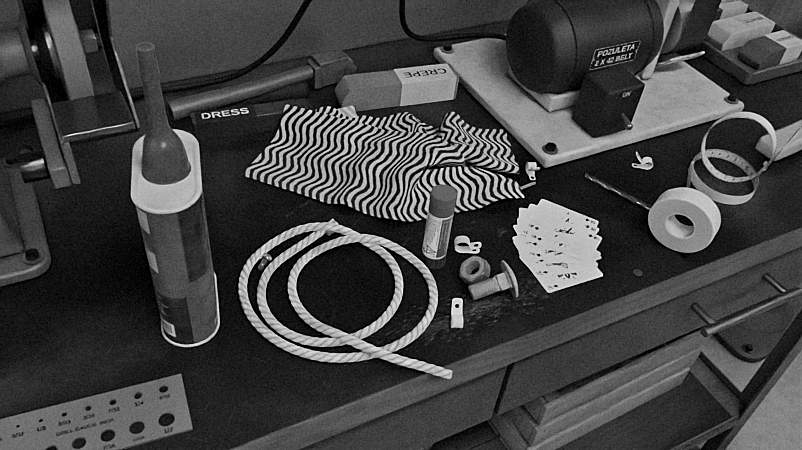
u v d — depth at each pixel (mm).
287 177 825
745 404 1467
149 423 586
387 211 784
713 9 968
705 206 749
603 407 1318
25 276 680
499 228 795
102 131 571
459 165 844
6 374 610
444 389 685
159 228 547
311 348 656
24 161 569
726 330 1879
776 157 904
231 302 688
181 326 627
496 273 745
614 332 838
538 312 711
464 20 1114
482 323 695
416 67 960
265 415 603
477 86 974
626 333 856
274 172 830
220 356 642
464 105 967
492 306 712
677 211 763
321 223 744
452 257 756
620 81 882
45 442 567
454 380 683
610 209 835
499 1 1122
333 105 941
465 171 843
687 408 1449
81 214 756
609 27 894
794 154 948
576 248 778
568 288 738
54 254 713
